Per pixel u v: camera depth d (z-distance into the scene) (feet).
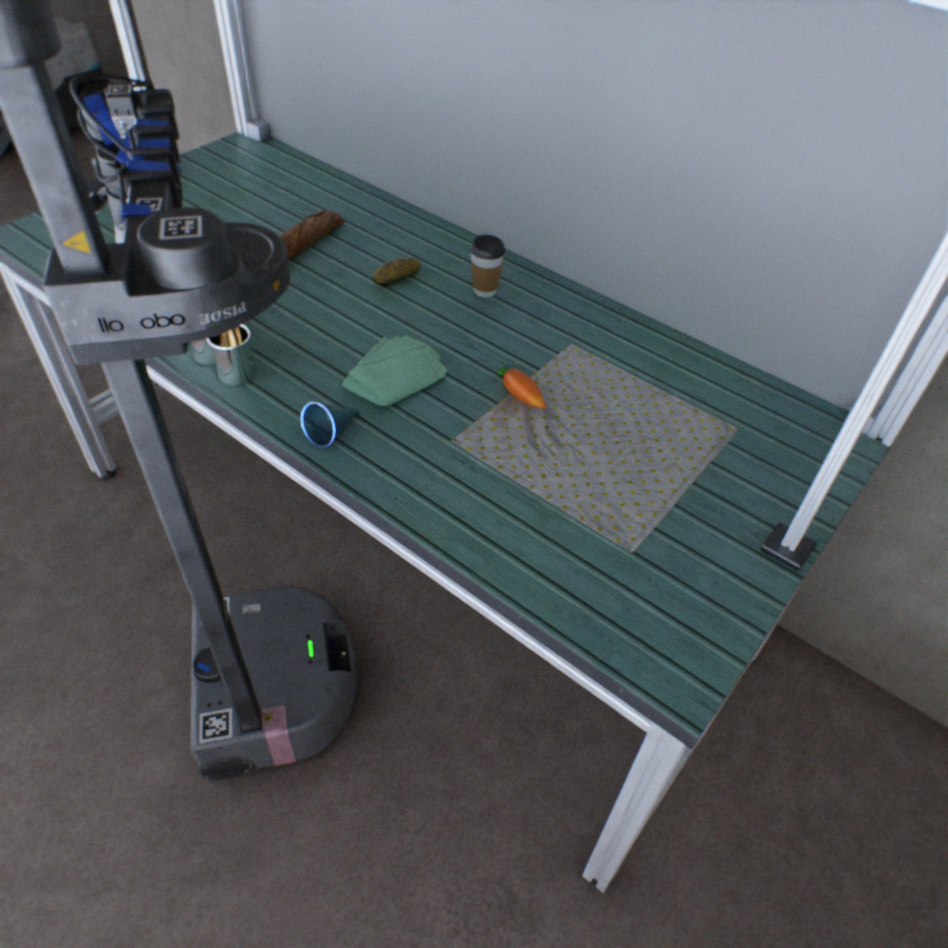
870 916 4.944
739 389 4.647
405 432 4.279
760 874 5.075
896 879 5.097
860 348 4.306
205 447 7.335
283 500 6.954
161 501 3.383
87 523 6.687
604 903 4.918
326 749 5.483
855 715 5.843
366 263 5.336
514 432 4.314
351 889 4.903
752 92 3.922
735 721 5.765
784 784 5.472
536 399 4.324
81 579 6.314
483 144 5.152
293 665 5.316
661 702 3.291
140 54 13.217
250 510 6.862
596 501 4.009
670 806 5.334
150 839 5.044
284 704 5.128
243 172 6.074
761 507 4.038
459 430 4.309
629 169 4.584
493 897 4.910
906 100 3.532
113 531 6.644
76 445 7.276
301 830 5.121
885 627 5.656
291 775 5.353
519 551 3.779
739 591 3.684
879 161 3.736
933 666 5.579
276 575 6.425
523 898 4.915
